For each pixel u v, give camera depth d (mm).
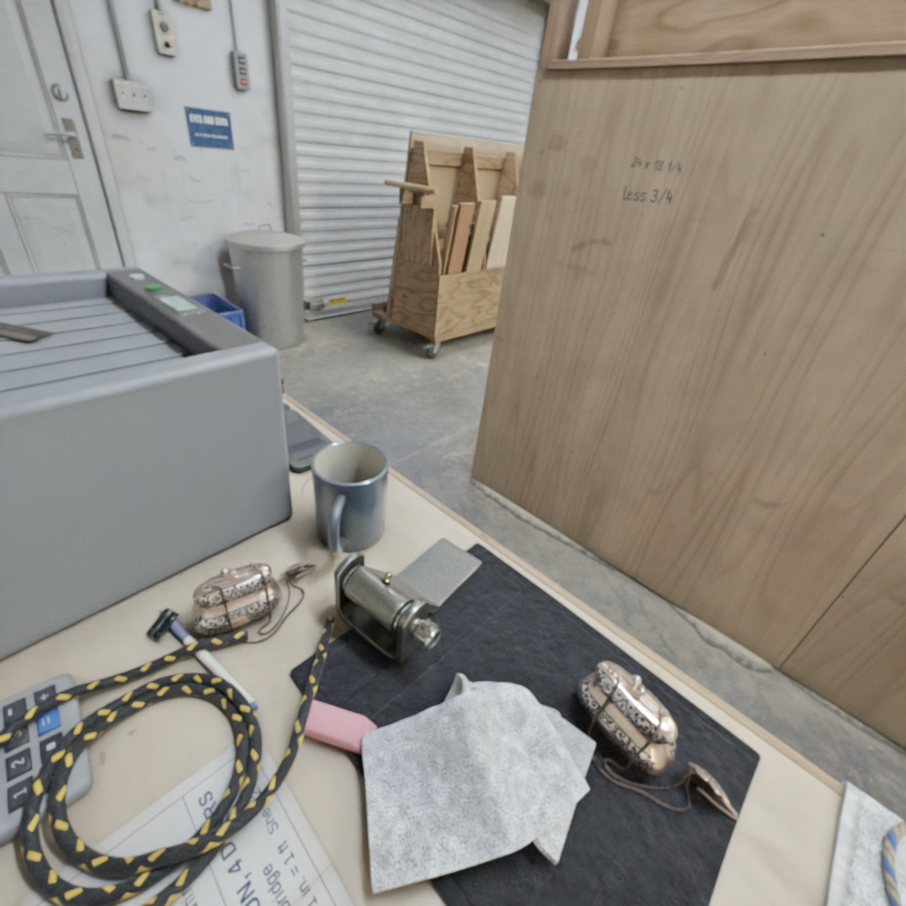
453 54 3382
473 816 302
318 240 3214
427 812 310
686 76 1033
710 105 1020
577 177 1261
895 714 1156
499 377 1676
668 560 1442
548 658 434
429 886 297
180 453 424
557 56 1230
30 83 2040
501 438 1765
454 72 3450
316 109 2857
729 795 353
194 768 338
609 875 307
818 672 1245
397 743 341
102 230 2407
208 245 2788
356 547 524
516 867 305
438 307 2804
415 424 2290
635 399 1349
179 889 279
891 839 335
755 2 989
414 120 3377
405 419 2322
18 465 338
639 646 459
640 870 311
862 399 1002
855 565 1109
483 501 1836
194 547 478
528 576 523
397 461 2011
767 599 1273
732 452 1213
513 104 4004
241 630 433
